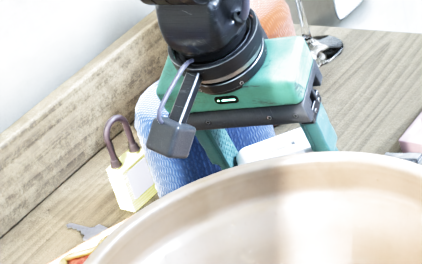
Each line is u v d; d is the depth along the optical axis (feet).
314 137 3.042
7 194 3.721
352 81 3.996
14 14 3.835
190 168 3.346
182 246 2.901
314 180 2.898
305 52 2.924
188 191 2.894
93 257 2.747
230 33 2.794
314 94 2.966
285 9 3.798
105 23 4.170
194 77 2.832
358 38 4.243
